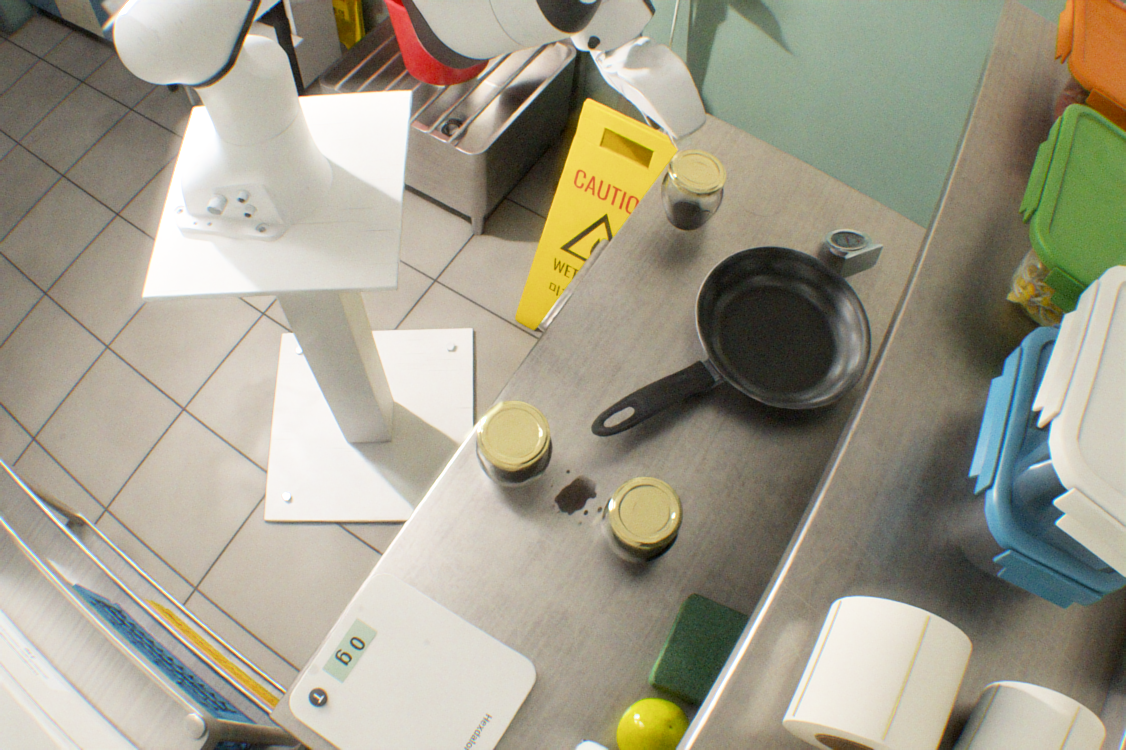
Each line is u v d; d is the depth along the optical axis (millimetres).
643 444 837
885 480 434
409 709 685
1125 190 461
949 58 1351
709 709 375
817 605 400
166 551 1579
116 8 1997
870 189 1735
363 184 1032
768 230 974
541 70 1966
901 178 1656
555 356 879
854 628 336
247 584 1561
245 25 734
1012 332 485
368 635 715
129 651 682
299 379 1770
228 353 1805
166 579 1550
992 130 575
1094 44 541
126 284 1881
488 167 1753
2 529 746
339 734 669
